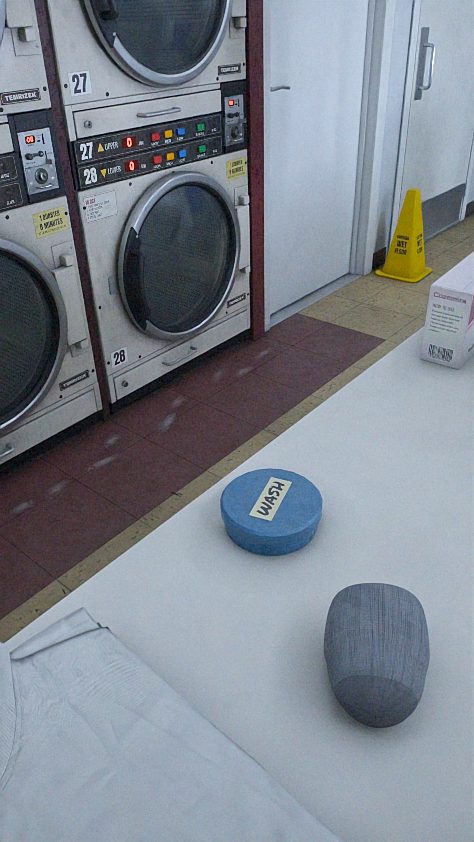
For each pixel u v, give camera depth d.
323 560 0.574
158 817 0.351
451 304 0.825
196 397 2.472
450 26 3.328
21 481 2.058
